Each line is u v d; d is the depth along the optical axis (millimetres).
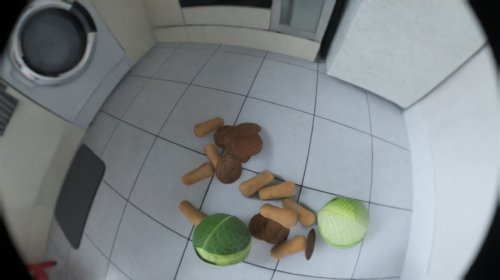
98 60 553
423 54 313
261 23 672
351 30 419
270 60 783
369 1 288
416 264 247
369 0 285
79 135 582
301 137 578
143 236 416
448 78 305
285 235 420
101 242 380
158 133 603
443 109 345
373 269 327
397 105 651
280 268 377
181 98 680
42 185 345
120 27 590
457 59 211
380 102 657
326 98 662
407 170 486
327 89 687
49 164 383
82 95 528
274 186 465
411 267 260
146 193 490
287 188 445
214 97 674
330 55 659
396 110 635
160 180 514
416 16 226
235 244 293
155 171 529
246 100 660
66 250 317
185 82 727
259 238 422
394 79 493
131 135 602
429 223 287
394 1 237
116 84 744
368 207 442
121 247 385
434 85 372
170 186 505
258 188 464
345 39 467
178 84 724
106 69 629
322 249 395
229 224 331
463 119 236
